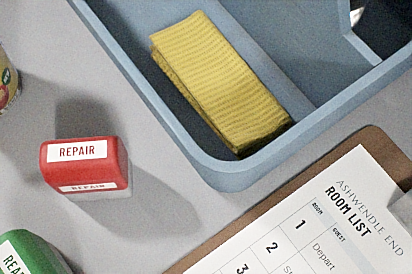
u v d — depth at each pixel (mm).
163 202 406
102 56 462
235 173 295
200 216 401
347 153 415
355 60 335
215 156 417
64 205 407
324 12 331
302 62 403
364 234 388
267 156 295
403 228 389
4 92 414
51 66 459
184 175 415
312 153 420
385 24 465
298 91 439
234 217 400
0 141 430
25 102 444
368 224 391
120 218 402
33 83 452
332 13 323
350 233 389
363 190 402
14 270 311
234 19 470
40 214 404
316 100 422
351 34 330
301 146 400
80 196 391
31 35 472
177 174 415
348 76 355
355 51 328
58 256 376
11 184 415
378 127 425
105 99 444
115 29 468
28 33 473
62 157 339
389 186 403
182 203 405
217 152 418
